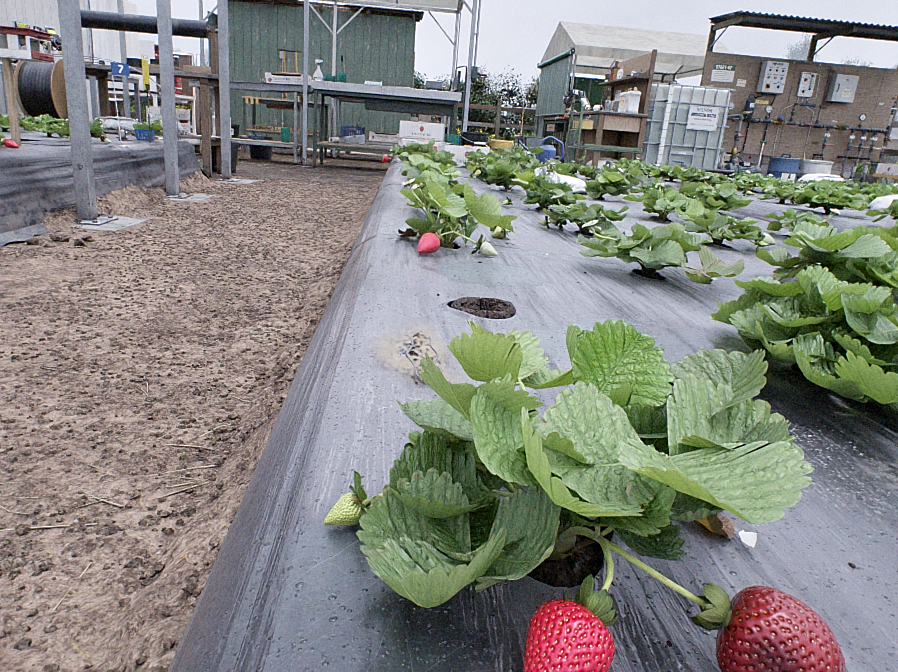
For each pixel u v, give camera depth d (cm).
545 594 31.2
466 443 34.4
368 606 29.0
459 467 34.2
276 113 1071.3
